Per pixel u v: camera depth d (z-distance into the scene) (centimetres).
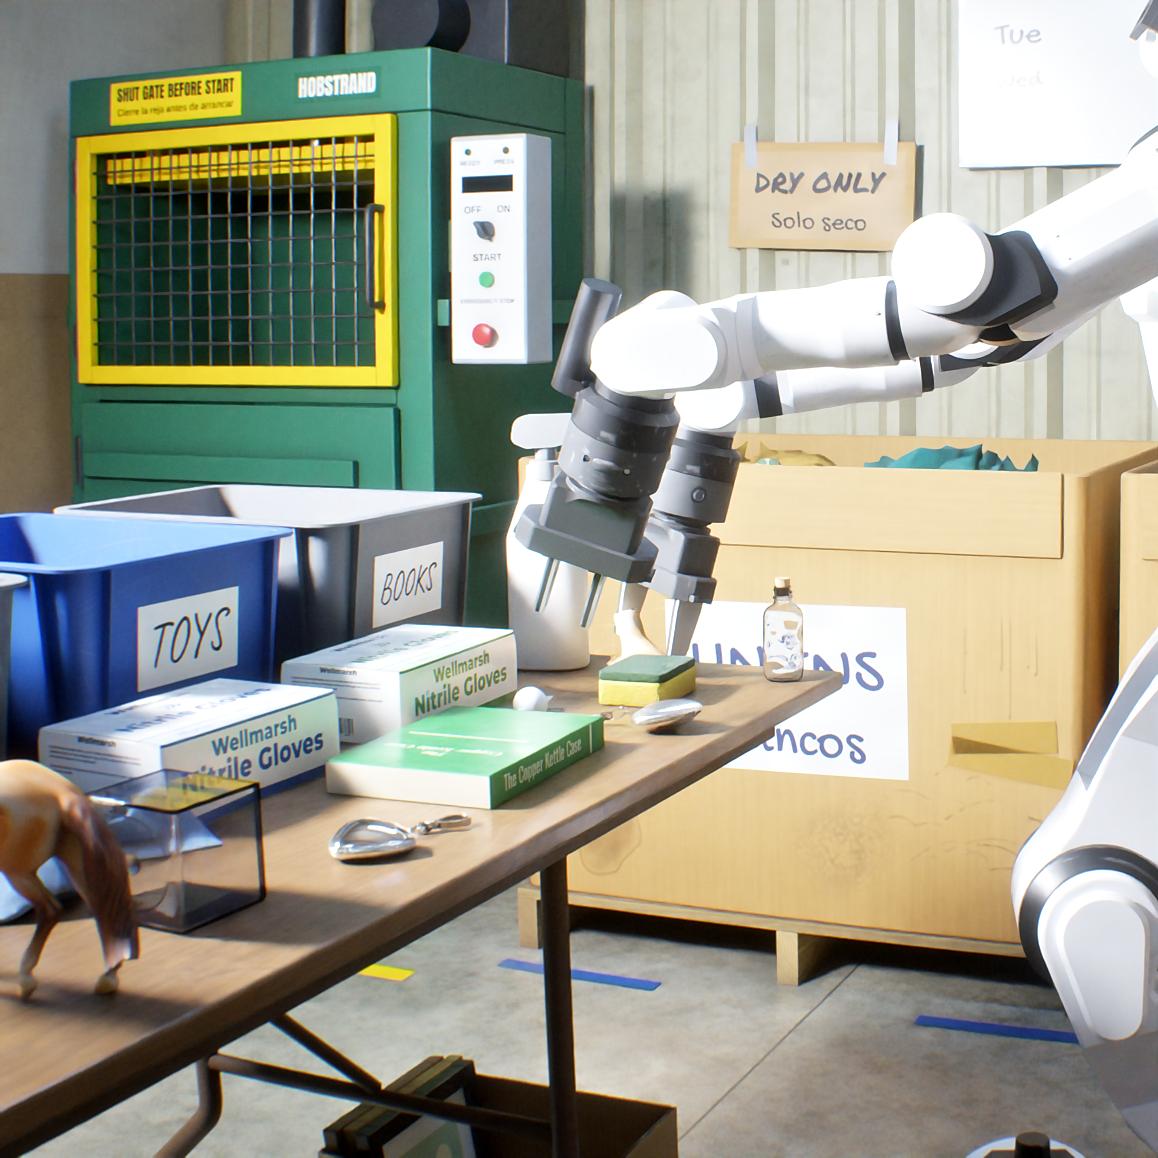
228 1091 247.9
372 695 148.8
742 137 378.6
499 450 355.6
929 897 289.7
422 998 288.3
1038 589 281.0
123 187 363.8
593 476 148.5
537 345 331.3
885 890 292.2
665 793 155.2
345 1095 169.1
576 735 144.8
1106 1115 245.6
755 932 324.3
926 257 138.6
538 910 313.2
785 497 293.1
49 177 367.3
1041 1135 186.2
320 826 124.7
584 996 291.4
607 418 147.0
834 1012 285.6
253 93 342.0
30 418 363.9
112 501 182.6
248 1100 245.3
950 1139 238.7
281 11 413.1
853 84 371.2
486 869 117.5
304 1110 243.1
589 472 148.5
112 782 122.0
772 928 298.1
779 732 296.6
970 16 358.1
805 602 293.9
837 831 294.3
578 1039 273.1
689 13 382.2
